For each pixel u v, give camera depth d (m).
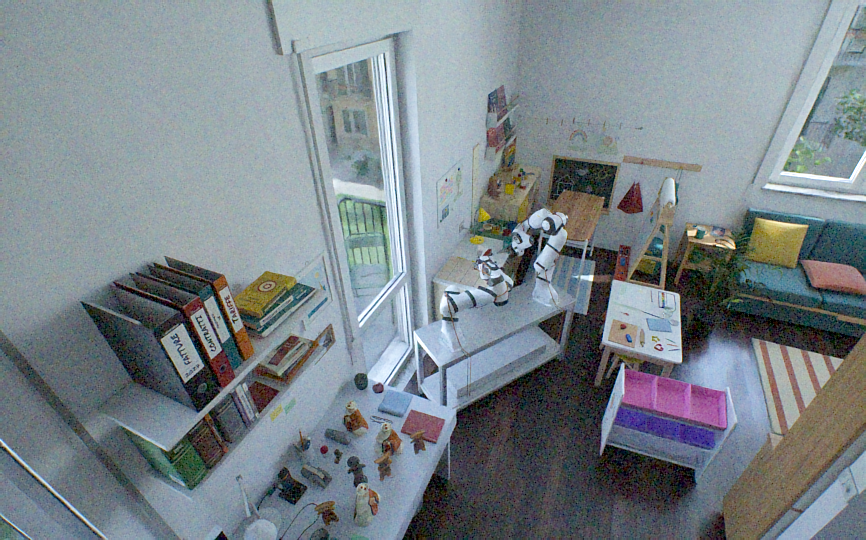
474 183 3.974
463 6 2.901
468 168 3.742
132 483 1.361
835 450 1.672
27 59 0.904
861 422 1.563
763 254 4.044
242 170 1.496
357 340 2.556
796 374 3.473
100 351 1.180
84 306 1.098
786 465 1.994
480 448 3.012
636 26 3.828
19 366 0.993
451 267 3.614
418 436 2.095
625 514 2.618
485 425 3.166
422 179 2.908
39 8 0.902
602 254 5.024
